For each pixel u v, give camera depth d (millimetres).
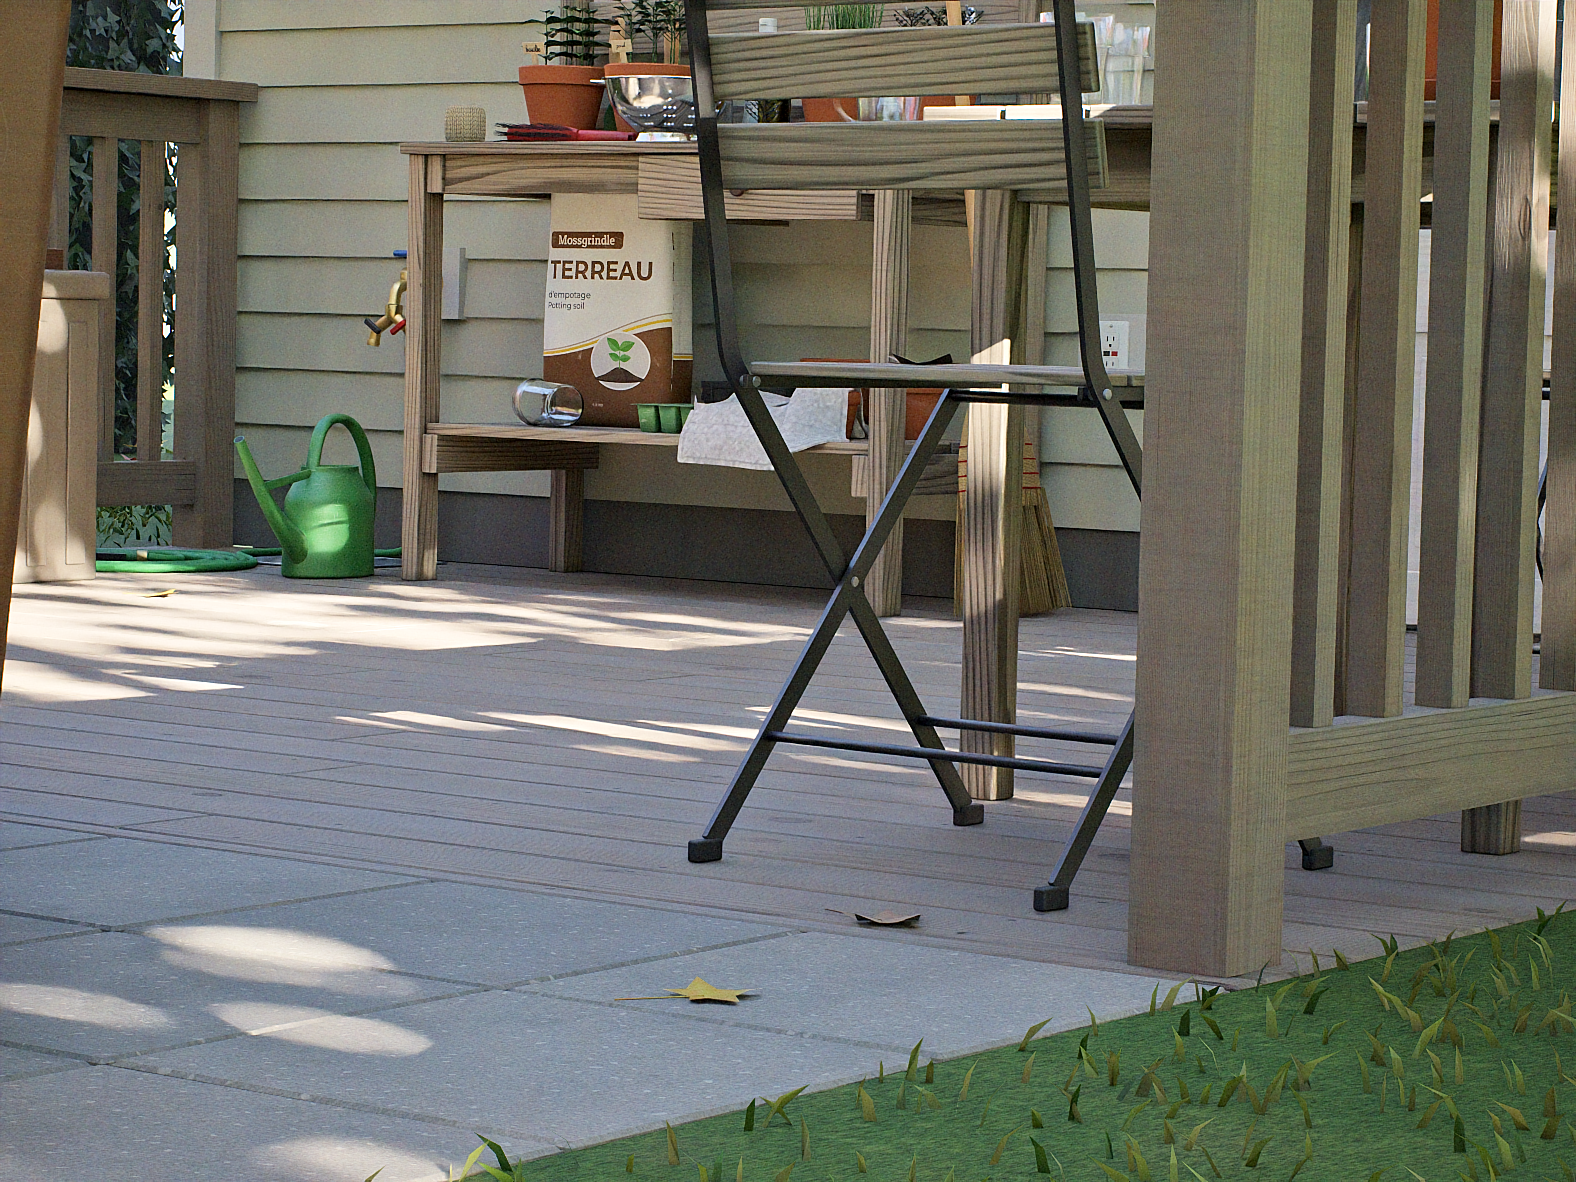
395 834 3823
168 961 3055
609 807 4072
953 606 7067
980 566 4197
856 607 3842
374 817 3947
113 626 6185
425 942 3177
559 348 7444
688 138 7109
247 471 7205
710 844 3682
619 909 3376
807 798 4189
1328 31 3208
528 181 7198
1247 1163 2418
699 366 7600
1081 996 2997
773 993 2976
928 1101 2573
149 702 5025
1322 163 3216
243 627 6224
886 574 6767
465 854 3695
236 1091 2557
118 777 4231
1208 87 3073
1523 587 3538
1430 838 3986
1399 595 3349
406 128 8006
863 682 5543
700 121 3627
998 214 4167
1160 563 3115
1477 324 3435
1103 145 3391
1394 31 3309
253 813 3954
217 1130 2434
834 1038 2800
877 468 6755
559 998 2943
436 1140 2420
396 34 8021
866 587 6779
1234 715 3083
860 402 7017
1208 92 3073
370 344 7895
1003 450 4179
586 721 4919
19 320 2823
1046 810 4136
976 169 3475
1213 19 3068
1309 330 3229
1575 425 3624
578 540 7746
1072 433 7120
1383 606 3336
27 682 5247
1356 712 3355
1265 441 3096
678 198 6979
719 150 3658
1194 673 3101
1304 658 3244
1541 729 3582
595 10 7494
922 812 4093
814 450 6852
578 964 3088
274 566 7699
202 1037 2741
